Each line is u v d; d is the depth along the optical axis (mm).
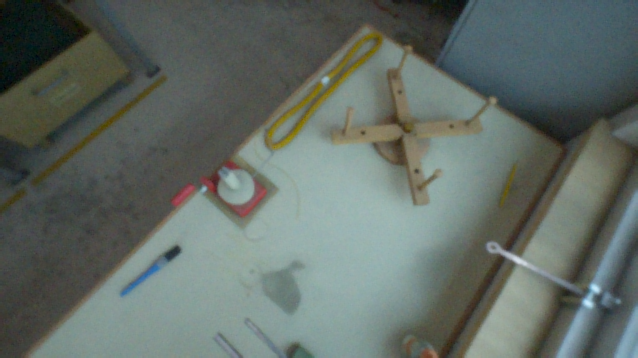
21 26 1815
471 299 670
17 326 1442
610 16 593
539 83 786
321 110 835
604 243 574
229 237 712
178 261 691
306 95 851
